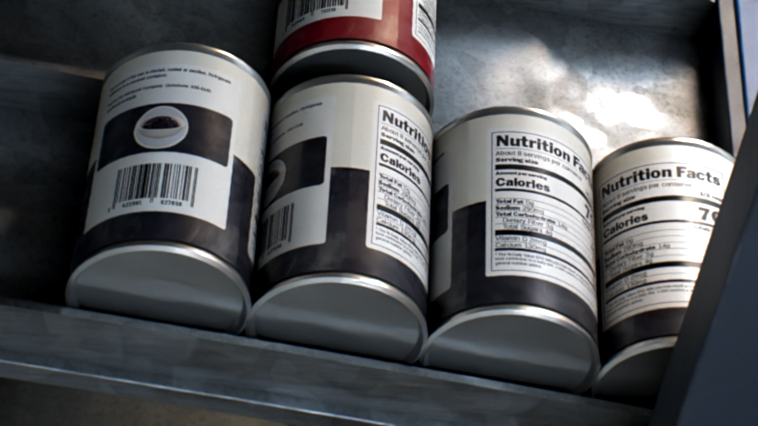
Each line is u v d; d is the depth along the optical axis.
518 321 0.909
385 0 1.000
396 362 0.932
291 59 0.985
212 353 0.913
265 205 0.939
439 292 0.924
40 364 0.914
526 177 0.949
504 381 0.939
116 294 0.904
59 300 0.937
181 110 0.927
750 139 0.780
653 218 0.958
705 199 0.966
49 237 0.958
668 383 0.889
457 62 1.089
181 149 0.913
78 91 0.993
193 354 0.914
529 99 1.084
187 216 0.890
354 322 0.913
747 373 0.839
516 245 0.923
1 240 0.951
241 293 0.901
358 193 0.920
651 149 0.984
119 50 1.040
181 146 0.914
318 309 0.907
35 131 0.995
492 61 1.096
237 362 0.917
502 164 0.954
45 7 1.047
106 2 1.059
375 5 0.996
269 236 0.921
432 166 0.982
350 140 0.939
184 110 0.927
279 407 0.929
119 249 0.878
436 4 1.113
